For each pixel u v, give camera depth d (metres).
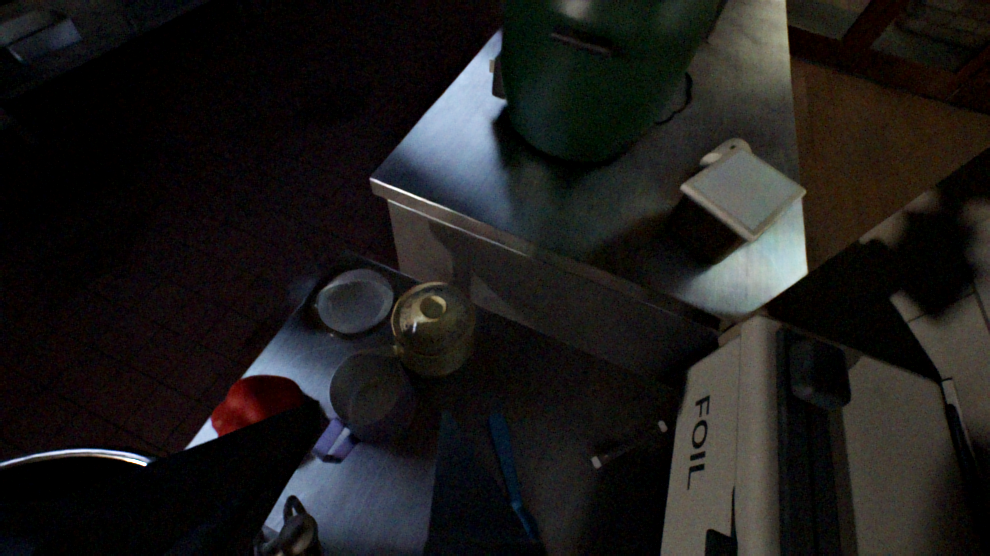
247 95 2.131
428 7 2.892
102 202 1.654
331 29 2.584
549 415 0.497
